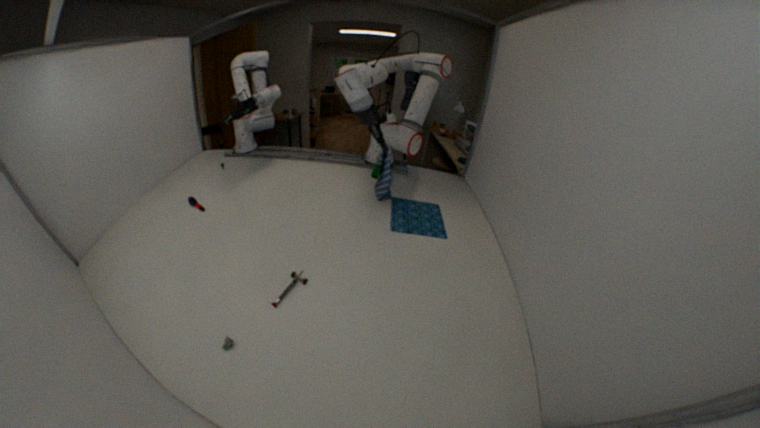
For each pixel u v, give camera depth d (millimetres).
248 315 389
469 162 988
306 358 335
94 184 351
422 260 571
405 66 719
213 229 589
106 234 434
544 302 334
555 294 302
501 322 396
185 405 166
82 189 283
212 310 374
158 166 794
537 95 385
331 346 364
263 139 2865
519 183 544
